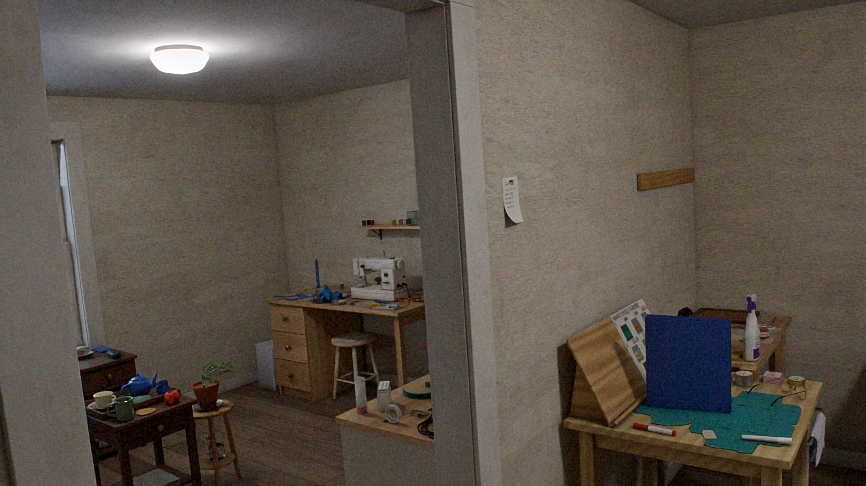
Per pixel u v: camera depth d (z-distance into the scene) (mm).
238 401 4835
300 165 5317
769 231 3246
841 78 2966
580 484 2356
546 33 2108
